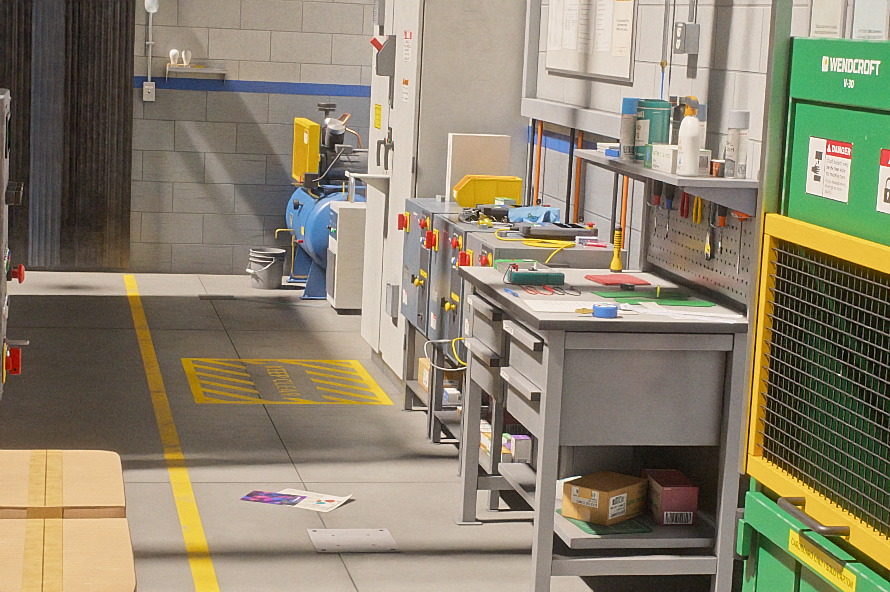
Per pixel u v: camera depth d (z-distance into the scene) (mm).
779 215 3637
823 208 3489
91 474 2816
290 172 12492
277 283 11965
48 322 10311
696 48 6211
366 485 7050
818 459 3752
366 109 12528
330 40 12410
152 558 5981
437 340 7554
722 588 5693
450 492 7006
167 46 12208
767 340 3667
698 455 6144
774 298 3642
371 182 8935
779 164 3676
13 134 12059
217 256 12482
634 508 5894
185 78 12261
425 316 7808
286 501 6754
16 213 12156
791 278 3559
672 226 6323
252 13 12283
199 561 5971
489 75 8359
